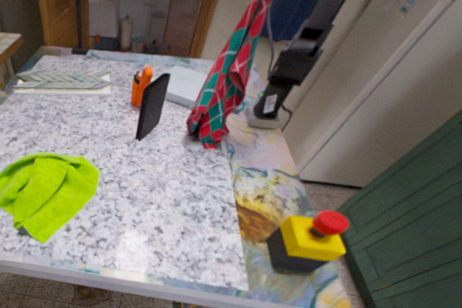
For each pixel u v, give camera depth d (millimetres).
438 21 992
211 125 484
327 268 352
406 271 1036
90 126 549
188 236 380
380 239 1166
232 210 412
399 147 1412
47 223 386
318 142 1470
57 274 384
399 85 1181
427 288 961
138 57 776
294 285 336
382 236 1157
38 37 1693
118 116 574
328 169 1599
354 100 1265
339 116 1341
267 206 419
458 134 945
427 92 1184
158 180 451
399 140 1382
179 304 1209
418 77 1145
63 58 761
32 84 625
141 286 348
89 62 747
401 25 1083
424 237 996
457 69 1099
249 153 503
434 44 1047
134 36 3118
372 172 1564
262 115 544
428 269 964
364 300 1231
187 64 751
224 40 1535
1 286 1254
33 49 1759
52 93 624
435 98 1198
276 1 1321
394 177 1151
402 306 1030
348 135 1407
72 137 524
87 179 443
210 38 1539
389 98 1230
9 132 531
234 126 559
